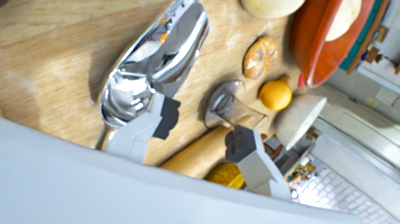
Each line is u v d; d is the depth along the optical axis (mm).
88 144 237
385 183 2090
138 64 208
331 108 2744
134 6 182
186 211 61
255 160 109
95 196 52
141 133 82
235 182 675
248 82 435
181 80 222
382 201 2193
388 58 1593
